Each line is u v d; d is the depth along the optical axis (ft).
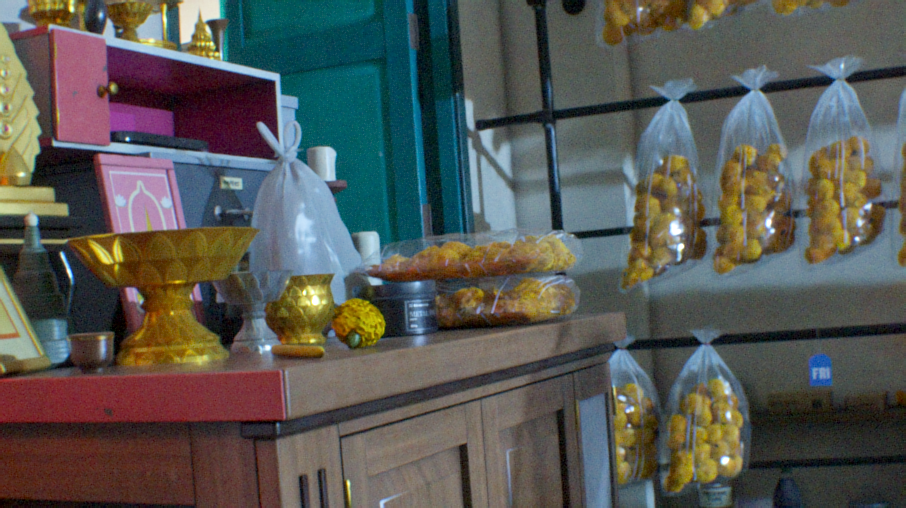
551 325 5.295
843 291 11.138
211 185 5.785
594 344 5.801
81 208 5.522
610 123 11.433
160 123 6.689
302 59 11.148
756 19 11.423
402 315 5.070
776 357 11.377
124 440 3.626
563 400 5.587
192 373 3.455
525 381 5.173
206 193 5.743
